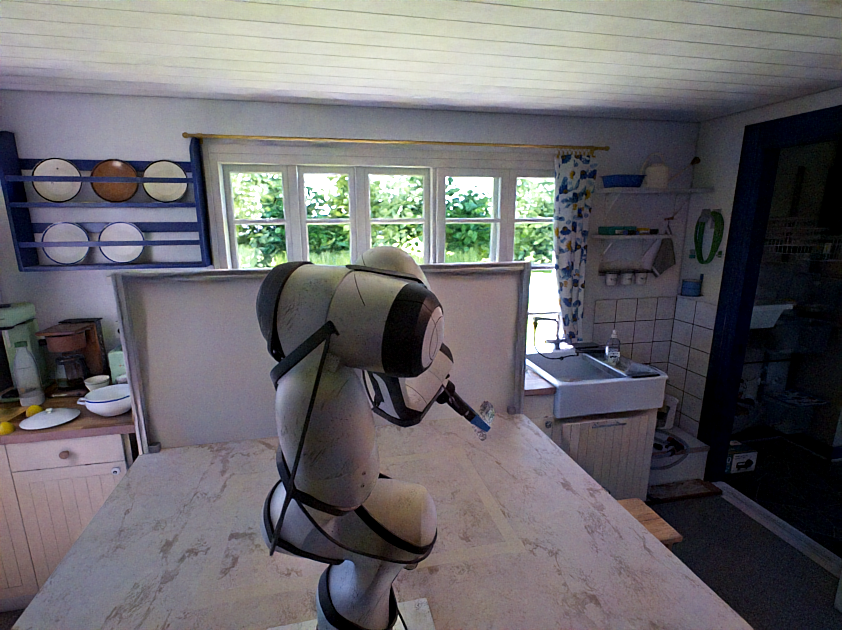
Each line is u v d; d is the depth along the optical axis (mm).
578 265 2629
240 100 2144
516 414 1757
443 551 1038
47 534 1781
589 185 2535
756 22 1304
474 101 2179
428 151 2345
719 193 2583
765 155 2303
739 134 2443
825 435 3025
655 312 2917
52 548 1798
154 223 2184
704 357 2734
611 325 2868
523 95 2075
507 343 1713
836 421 2955
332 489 493
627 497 2378
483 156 2412
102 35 1378
